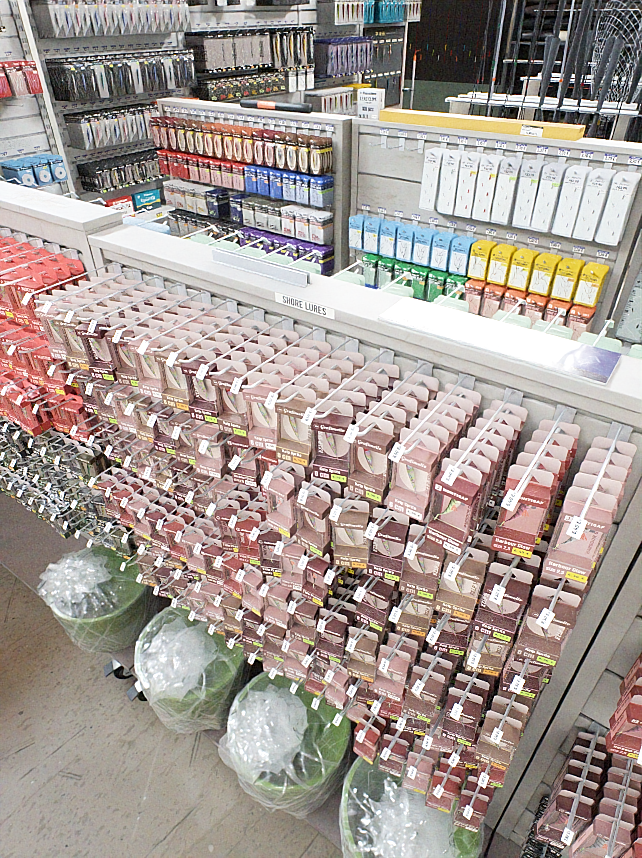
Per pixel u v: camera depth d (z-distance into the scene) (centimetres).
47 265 113.6
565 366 65.1
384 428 67.4
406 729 102.8
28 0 282.0
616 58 298.2
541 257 187.9
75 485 144.9
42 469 150.6
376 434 68.0
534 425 70.4
